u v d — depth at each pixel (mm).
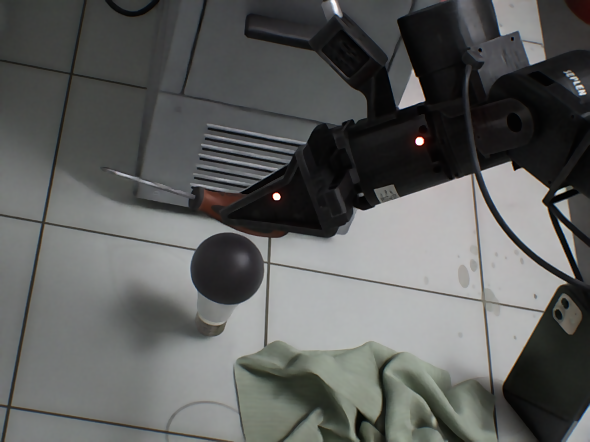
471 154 918
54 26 1482
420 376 1230
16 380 1180
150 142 1278
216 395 1217
